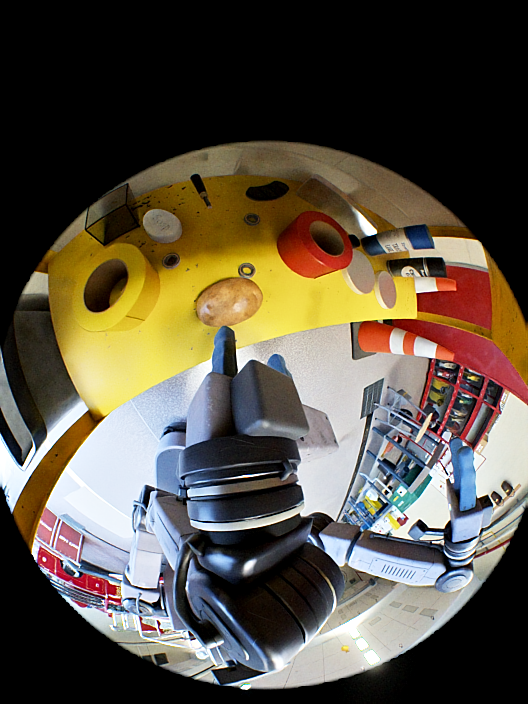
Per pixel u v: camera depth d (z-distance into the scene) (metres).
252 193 0.087
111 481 0.744
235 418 0.067
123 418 0.640
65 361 0.118
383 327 0.749
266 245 0.176
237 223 0.135
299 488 0.066
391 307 0.314
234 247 0.164
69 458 0.101
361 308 0.305
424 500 2.821
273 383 0.069
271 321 0.258
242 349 0.744
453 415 1.559
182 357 0.232
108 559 1.255
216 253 0.161
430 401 2.063
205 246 0.147
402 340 0.651
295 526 0.056
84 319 0.083
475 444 1.131
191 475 0.059
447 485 0.126
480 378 0.957
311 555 0.061
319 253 0.153
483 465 0.985
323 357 0.941
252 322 0.248
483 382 0.858
